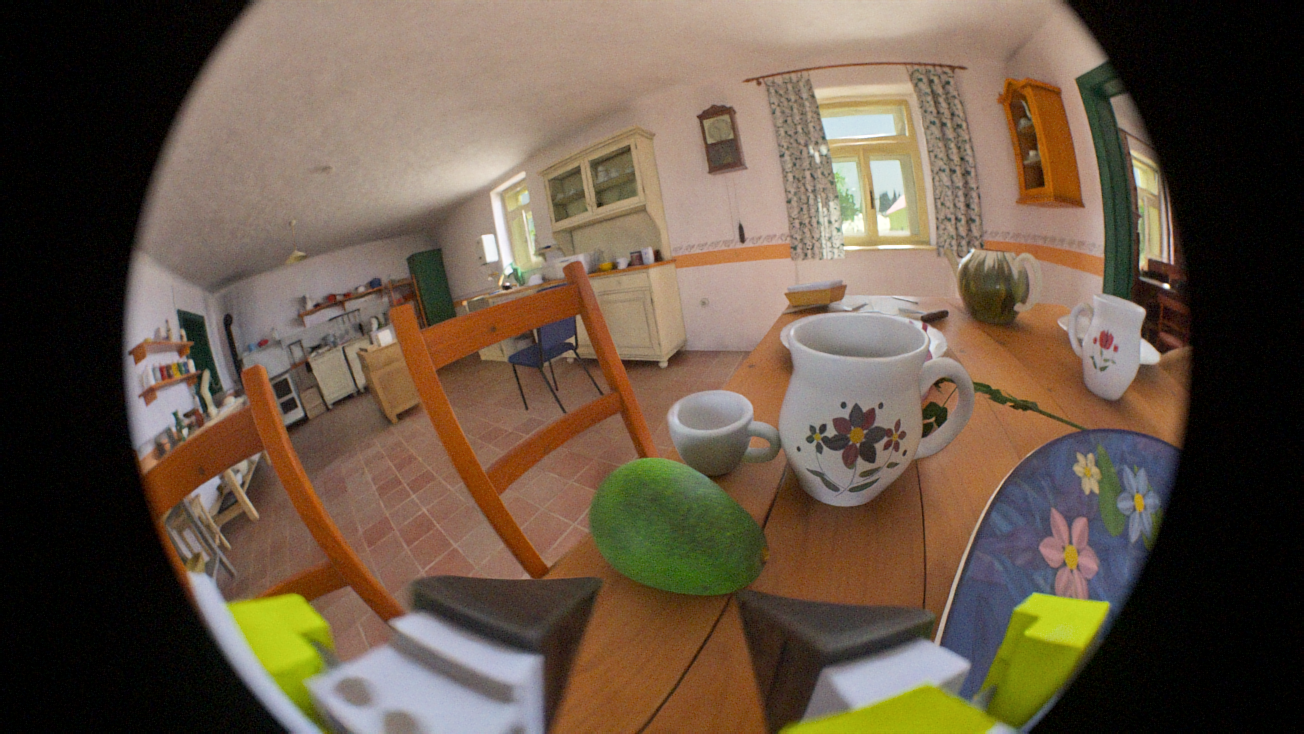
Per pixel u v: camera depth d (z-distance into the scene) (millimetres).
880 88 1339
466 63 1063
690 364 2495
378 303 3862
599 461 1446
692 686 79
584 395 2245
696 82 1885
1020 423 147
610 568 152
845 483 138
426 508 1139
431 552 877
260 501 828
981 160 1103
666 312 2468
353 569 209
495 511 395
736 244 2298
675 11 1033
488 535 1000
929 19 622
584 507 1146
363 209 2337
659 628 112
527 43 1088
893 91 1331
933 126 1153
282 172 856
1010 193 1048
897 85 1231
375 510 1075
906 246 1725
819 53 1364
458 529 1021
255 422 155
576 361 3077
